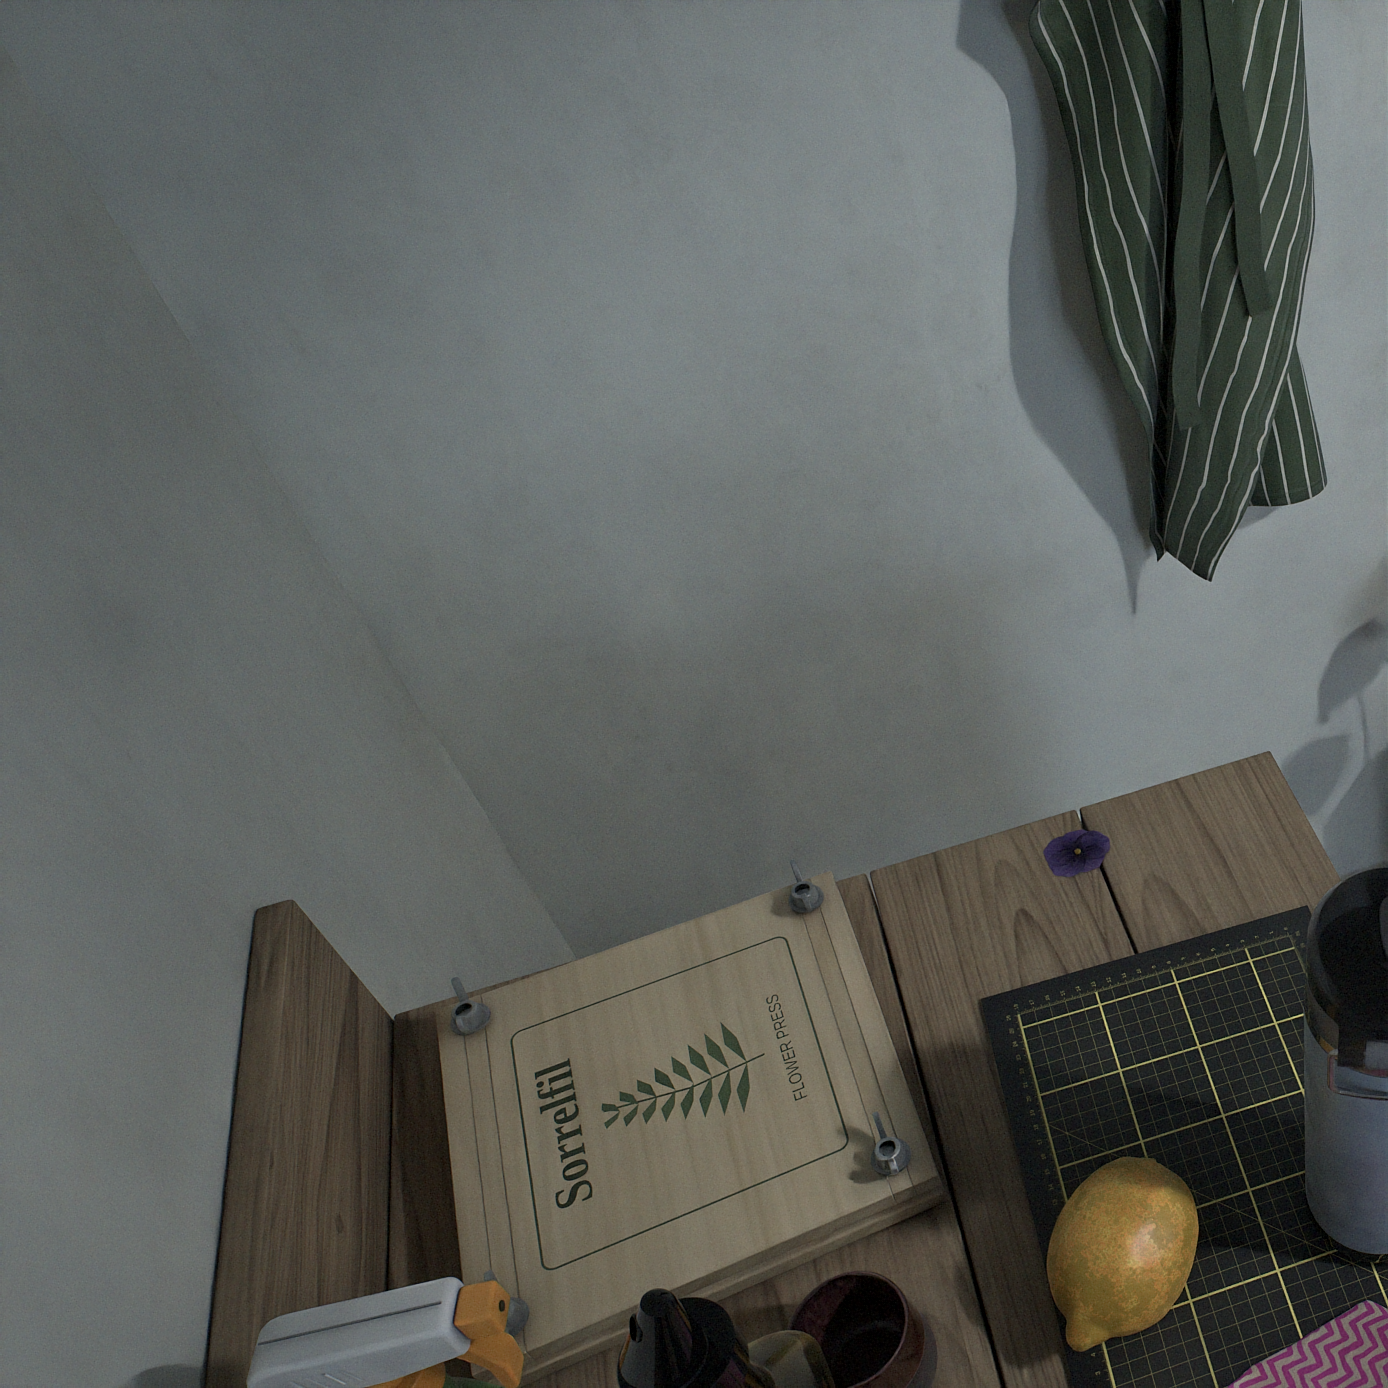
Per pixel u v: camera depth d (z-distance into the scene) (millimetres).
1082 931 944
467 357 1036
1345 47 1136
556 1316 734
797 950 890
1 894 595
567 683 1250
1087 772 1582
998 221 1122
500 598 1172
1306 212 1108
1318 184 1208
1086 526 1354
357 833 994
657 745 1332
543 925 1387
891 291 1126
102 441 799
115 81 853
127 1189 620
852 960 885
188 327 955
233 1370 632
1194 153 1020
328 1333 541
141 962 683
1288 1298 773
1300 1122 845
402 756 1132
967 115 1058
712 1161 793
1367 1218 740
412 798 1126
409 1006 994
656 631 1250
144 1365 596
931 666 1395
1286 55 1005
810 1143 800
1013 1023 891
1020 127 1079
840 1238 785
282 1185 705
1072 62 1015
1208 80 989
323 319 983
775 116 1008
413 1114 852
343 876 949
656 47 951
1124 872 978
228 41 861
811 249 1080
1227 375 1173
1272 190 1066
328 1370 539
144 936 692
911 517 1273
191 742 797
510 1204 775
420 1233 801
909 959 929
